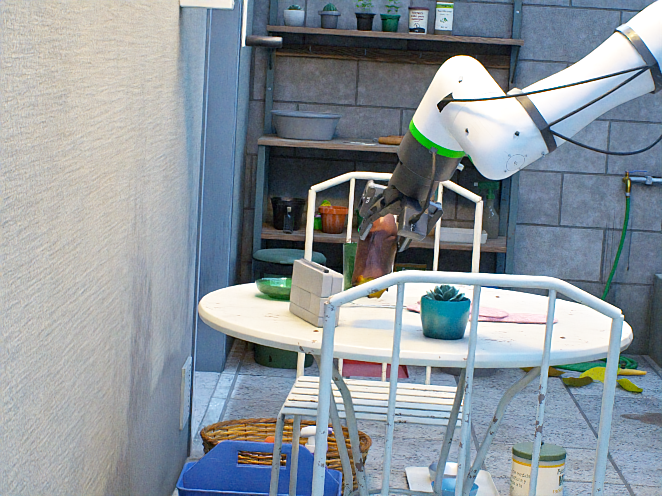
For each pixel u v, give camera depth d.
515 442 5.000
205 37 4.442
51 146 2.232
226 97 5.661
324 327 2.092
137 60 3.070
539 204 6.532
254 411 5.216
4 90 1.910
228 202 5.708
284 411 3.290
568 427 5.238
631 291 6.572
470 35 6.282
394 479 4.491
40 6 2.098
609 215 6.535
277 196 6.542
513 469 4.293
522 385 2.778
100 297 2.770
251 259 6.577
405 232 2.590
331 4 6.338
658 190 6.519
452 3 6.323
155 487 3.823
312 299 2.729
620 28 2.462
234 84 5.654
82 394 2.634
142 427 3.492
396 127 6.500
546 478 4.244
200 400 5.329
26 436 2.171
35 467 2.251
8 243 1.983
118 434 3.106
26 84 2.037
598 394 5.778
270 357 5.921
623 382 5.868
